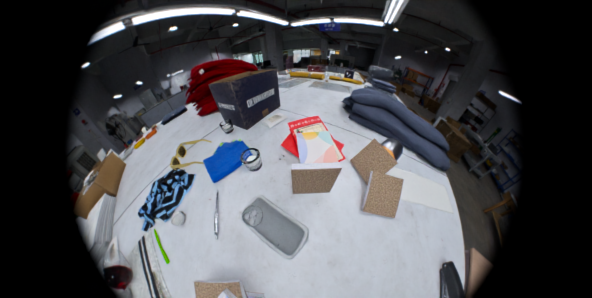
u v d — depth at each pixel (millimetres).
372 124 436
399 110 341
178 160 303
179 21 1837
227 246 162
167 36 2523
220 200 238
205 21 2802
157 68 4042
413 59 5146
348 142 393
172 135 481
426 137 304
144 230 115
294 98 732
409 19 1874
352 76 1349
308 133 293
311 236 188
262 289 109
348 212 218
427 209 175
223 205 229
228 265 134
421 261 92
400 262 112
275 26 3776
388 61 6776
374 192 210
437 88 4135
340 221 206
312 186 233
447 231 106
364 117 446
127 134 1691
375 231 176
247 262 145
